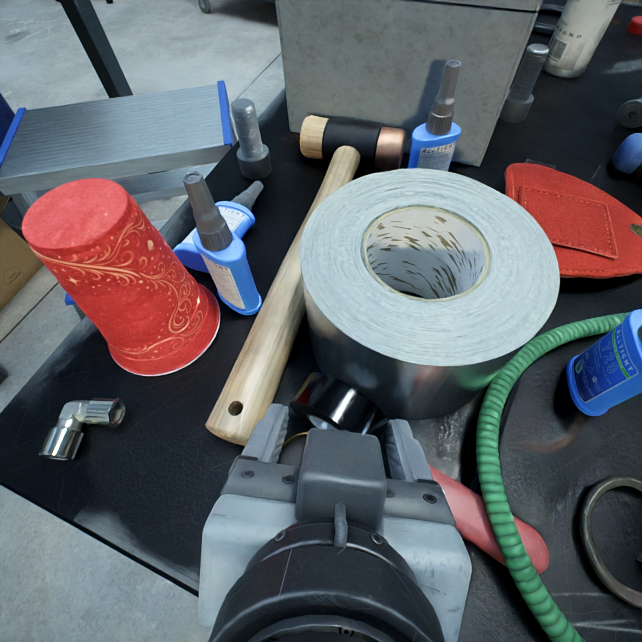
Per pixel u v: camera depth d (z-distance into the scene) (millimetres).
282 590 78
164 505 204
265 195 341
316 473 105
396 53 300
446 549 104
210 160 707
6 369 1220
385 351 160
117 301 191
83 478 213
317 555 85
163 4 2906
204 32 2601
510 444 216
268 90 2144
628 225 288
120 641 840
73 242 163
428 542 106
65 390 242
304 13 300
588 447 214
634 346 180
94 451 221
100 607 874
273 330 234
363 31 295
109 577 905
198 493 207
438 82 306
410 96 323
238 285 238
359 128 328
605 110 399
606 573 175
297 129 390
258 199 338
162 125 726
